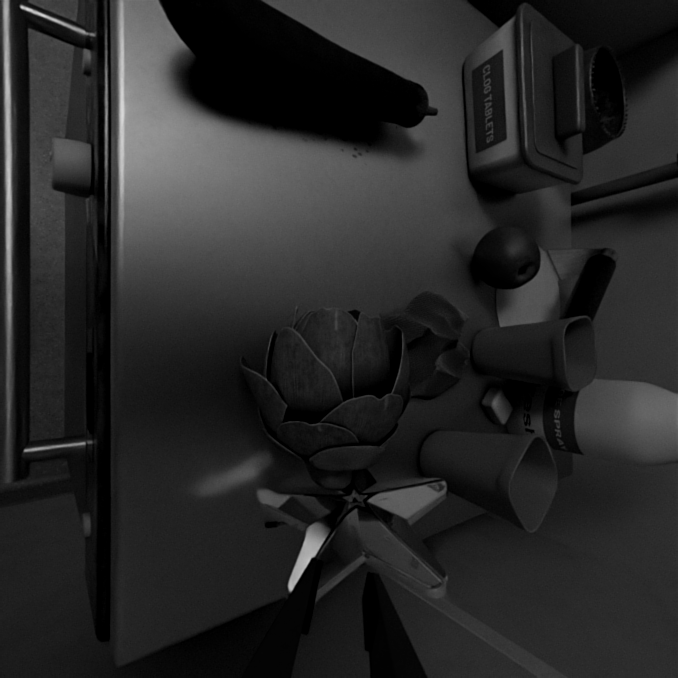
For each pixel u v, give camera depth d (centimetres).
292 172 29.5
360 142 33.4
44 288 93.3
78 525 71.9
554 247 53.3
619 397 37.2
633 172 57.0
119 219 22.8
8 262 31.0
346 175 32.5
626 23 52.1
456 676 38.9
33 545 64.8
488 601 50.2
